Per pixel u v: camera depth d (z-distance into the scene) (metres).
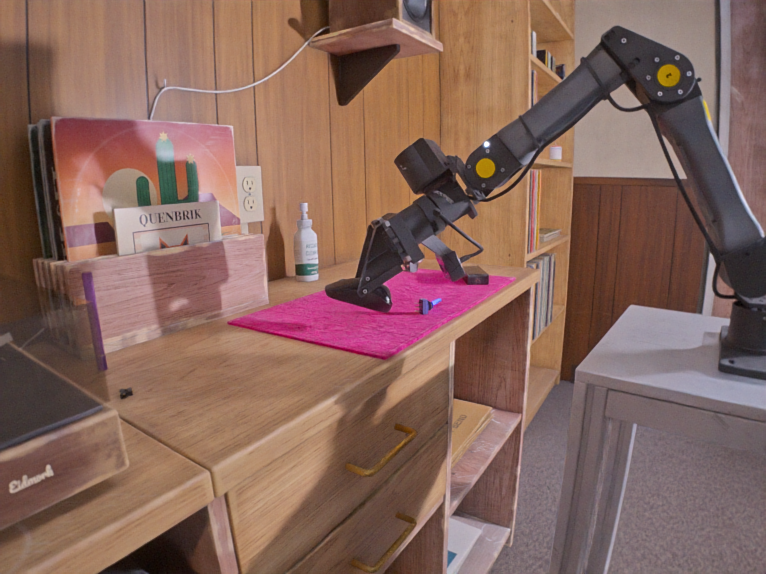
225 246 0.763
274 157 1.030
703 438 0.459
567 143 2.155
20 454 0.255
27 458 0.259
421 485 0.720
